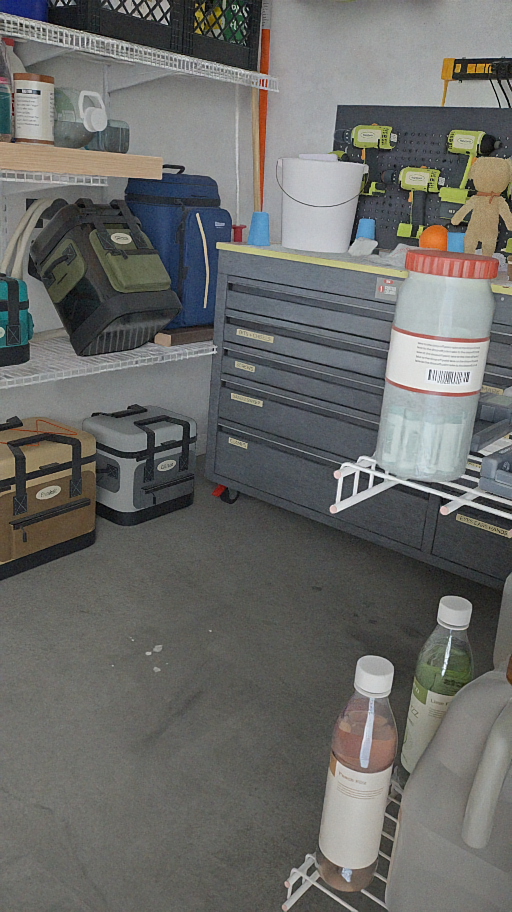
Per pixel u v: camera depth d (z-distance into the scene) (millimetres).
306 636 2088
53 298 2262
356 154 2839
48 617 2075
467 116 2567
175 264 2502
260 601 2240
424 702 846
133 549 2480
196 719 1737
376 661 716
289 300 2462
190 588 2278
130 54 2241
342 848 744
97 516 2689
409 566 2521
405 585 2399
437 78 2644
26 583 2231
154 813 1475
